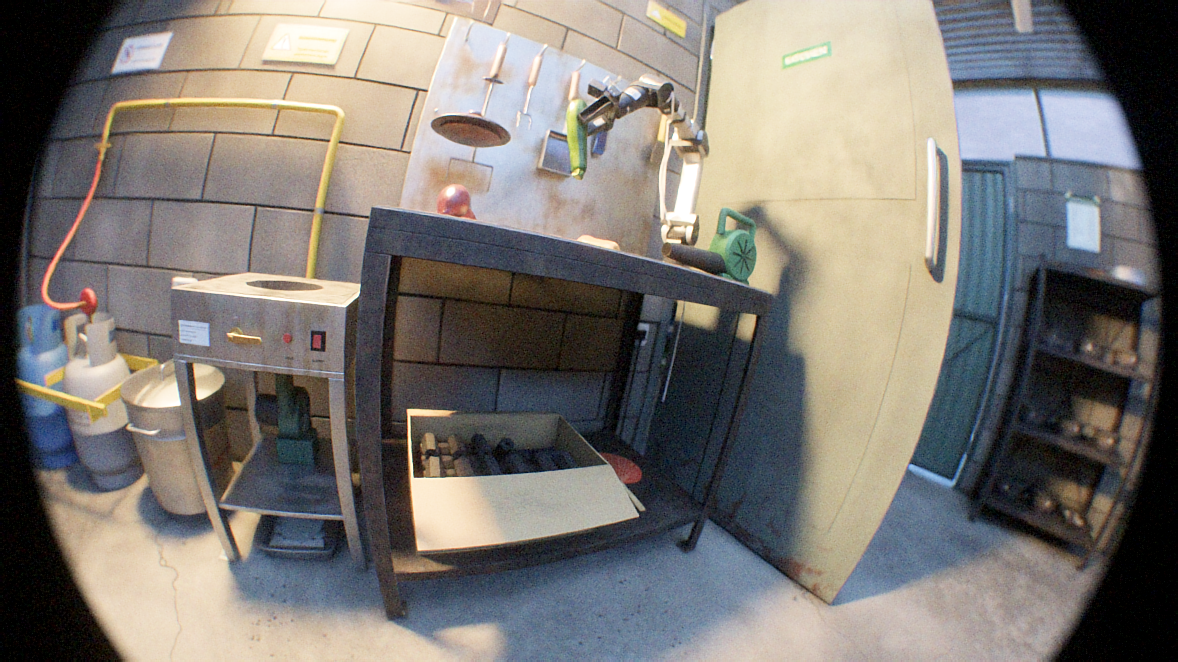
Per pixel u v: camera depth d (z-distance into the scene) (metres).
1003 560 0.532
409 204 0.849
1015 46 0.540
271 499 0.489
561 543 0.663
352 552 0.549
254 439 0.661
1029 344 0.759
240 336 0.387
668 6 1.089
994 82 0.865
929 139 0.483
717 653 0.510
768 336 0.949
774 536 0.816
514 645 0.499
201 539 0.392
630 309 1.260
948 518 0.912
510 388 1.115
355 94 0.704
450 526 0.458
